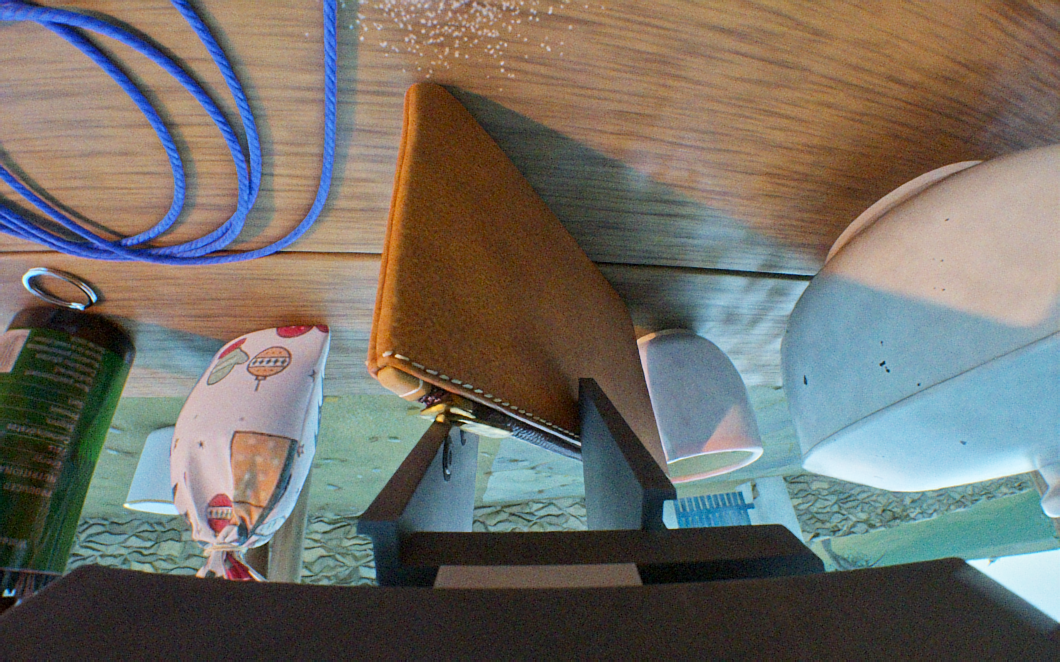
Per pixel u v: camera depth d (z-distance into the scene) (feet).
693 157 0.506
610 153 0.491
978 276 0.371
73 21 0.281
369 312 0.718
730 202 0.578
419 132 0.339
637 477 0.183
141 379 0.828
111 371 0.638
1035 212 0.345
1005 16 0.353
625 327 0.658
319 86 0.386
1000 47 0.383
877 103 0.450
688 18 0.365
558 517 17.254
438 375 0.250
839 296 0.514
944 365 0.383
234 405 0.612
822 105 0.452
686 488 19.303
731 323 0.884
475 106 0.425
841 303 0.509
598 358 0.490
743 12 0.362
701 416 0.719
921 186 0.537
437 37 0.362
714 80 0.421
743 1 0.353
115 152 0.405
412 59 0.376
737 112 0.455
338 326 0.744
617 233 0.613
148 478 6.463
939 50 0.392
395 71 0.384
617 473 0.224
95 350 0.613
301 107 0.401
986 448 0.400
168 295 0.616
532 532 0.171
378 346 0.230
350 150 0.451
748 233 0.638
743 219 0.610
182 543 14.236
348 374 0.905
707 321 0.866
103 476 9.534
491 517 16.844
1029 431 0.364
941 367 0.385
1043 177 0.352
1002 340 0.342
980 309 0.363
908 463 0.475
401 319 0.242
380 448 9.315
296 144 0.435
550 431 0.348
